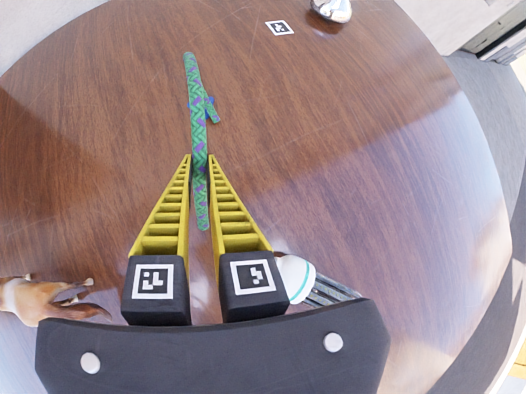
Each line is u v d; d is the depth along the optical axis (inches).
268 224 12.05
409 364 12.76
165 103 11.77
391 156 14.73
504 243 18.87
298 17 15.28
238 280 2.72
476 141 19.30
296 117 13.41
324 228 12.71
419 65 18.40
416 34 20.25
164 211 3.88
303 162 13.03
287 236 12.17
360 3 18.36
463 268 15.46
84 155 10.24
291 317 2.25
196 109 5.50
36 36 9.68
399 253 13.70
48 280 8.50
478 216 17.12
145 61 11.85
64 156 9.87
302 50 14.56
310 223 12.57
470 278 15.67
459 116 18.89
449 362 13.91
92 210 10.00
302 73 14.13
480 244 16.73
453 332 14.35
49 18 9.23
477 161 18.57
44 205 9.12
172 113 11.79
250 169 12.28
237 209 4.30
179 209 3.95
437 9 33.57
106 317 7.84
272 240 11.96
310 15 15.68
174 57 12.32
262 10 14.61
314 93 14.04
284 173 12.67
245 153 12.36
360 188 13.66
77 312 6.19
